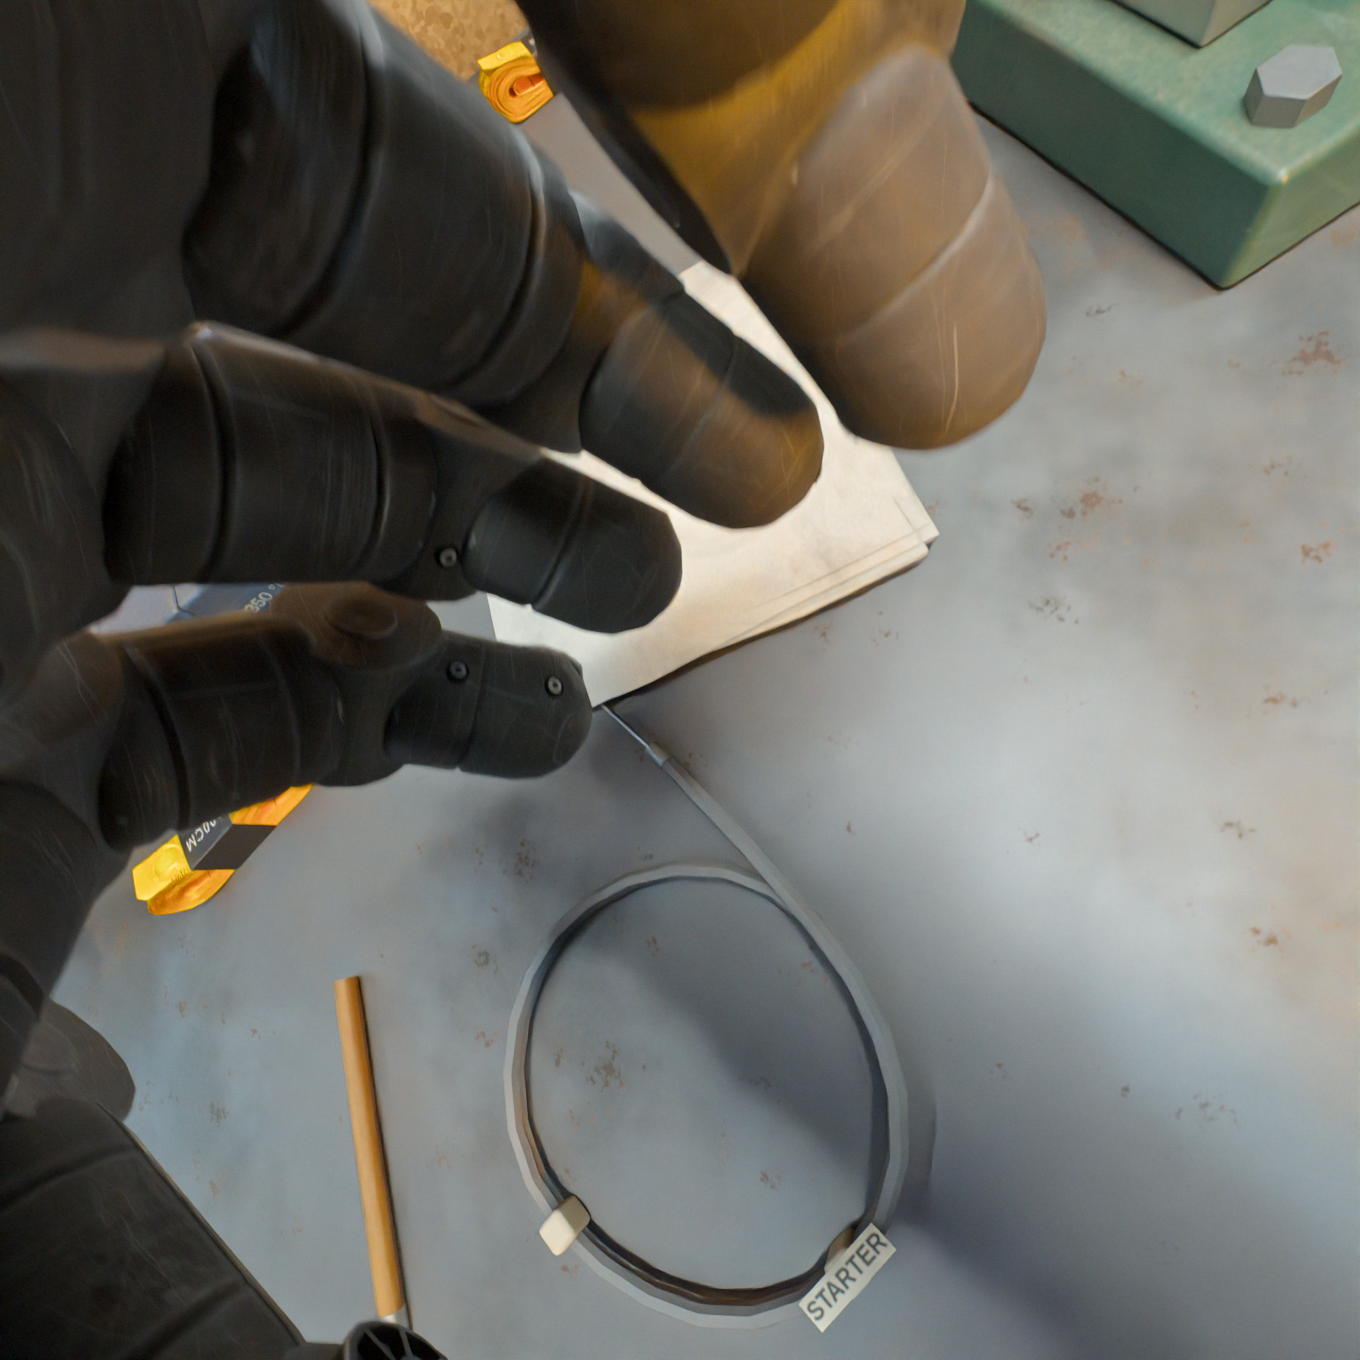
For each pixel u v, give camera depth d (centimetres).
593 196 30.2
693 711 22.4
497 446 8.7
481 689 10.2
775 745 21.1
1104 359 20.2
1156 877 16.7
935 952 18.2
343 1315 21.8
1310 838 15.7
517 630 24.2
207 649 7.8
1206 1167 15.0
